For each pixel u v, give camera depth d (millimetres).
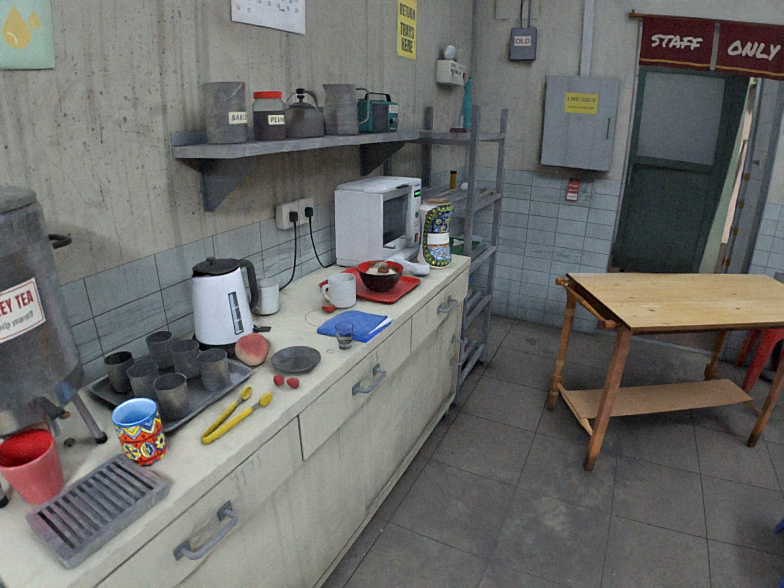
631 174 4203
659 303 1700
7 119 698
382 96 1940
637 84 4286
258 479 866
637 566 1395
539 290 3208
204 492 727
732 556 1372
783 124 2129
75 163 849
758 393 2356
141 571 616
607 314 1711
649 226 4287
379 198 1583
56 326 636
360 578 1403
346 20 1588
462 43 2669
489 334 3118
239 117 1057
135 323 1069
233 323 1101
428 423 1965
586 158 2657
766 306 1681
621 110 2554
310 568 1179
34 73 720
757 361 2311
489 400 2387
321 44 1494
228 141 1060
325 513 1204
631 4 2300
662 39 2259
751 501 1606
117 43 861
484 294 3421
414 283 1605
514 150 2952
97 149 888
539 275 3170
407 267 1692
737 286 1907
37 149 767
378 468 1539
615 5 2344
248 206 1357
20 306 559
